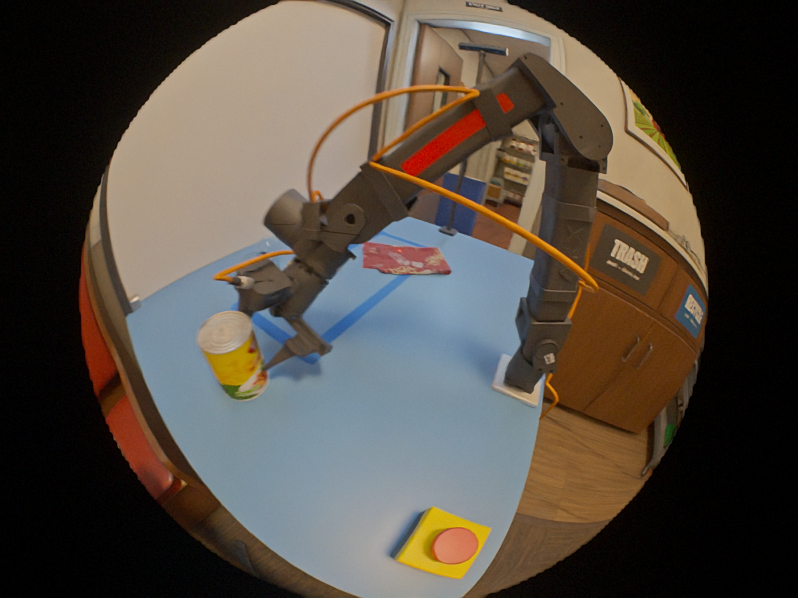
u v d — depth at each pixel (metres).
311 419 0.293
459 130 0.189
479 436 0.298
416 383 0.365
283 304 0.287
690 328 0.517
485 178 4.177
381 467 0.254
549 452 0.926
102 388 0.315
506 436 0.298
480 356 0.425
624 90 0.502
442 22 0.904
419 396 0.346
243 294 0.218
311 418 0.294
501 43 1.618
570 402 1.056
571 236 0.216
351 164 0.899
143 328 0.337
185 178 0.403
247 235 0.640
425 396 0.347
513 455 0.273
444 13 0.808
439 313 0.513
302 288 0.289
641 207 0.622
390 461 0.262
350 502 0.213
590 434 0.983
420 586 0.123
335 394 0.331
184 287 0.464
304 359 0.372
